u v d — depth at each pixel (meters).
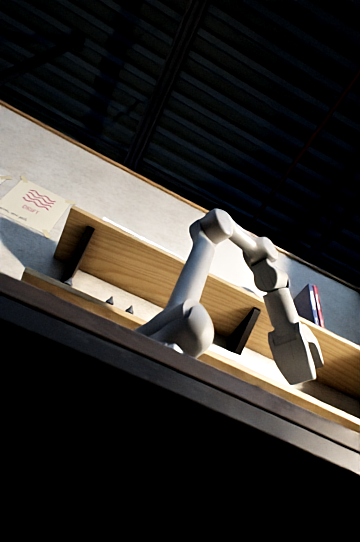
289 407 0.431
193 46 3.121
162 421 0.451
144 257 1.367
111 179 1.943
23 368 0.428
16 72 2.337
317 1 2.866
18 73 2.368
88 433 0.486
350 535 0.537
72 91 3.437
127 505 0.581
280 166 3.563
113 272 1.424
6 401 0.468
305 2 2.851
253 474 0.488
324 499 0.497
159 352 0.402
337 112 3.219
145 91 3.354
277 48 3.023
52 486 0.577
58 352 0.366
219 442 0.460
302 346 0.918
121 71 3.292
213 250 0.777
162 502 0.562
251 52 3.092
